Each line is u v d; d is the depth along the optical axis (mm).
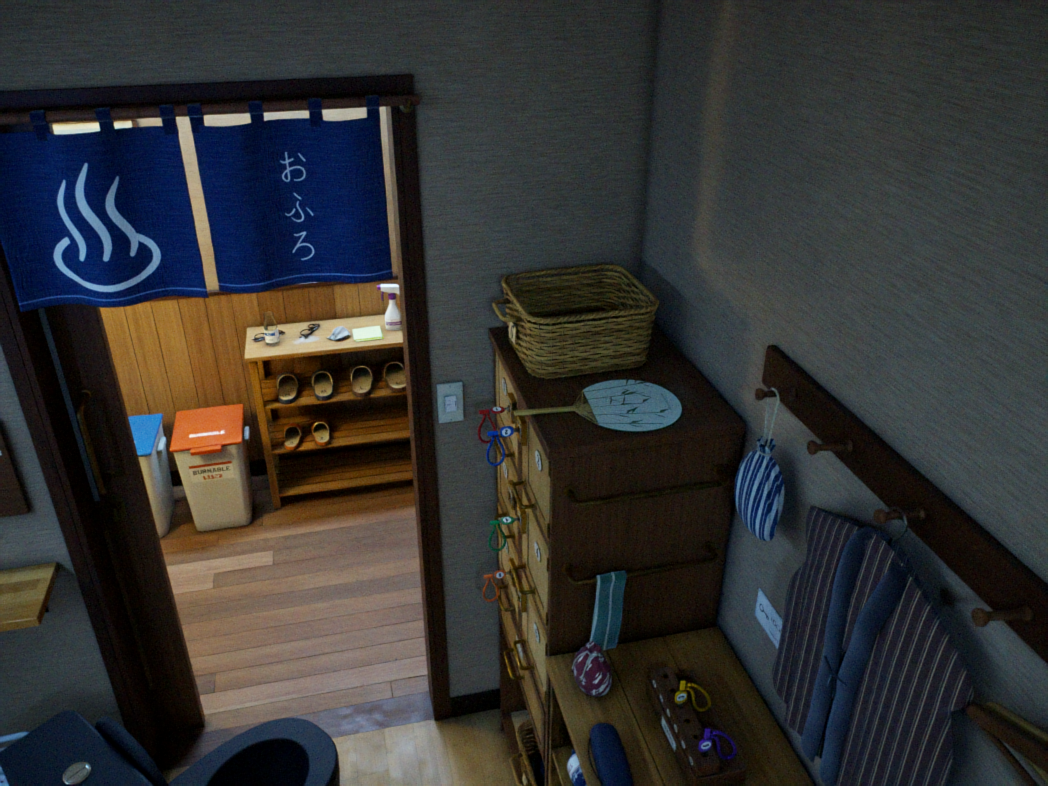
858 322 1341
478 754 2742
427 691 2965
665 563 1873
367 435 3849
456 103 1941
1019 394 1041
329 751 2260
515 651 2160
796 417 1557
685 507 1810
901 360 1250
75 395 2204
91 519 2302
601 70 1979
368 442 3819
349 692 2962
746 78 1595
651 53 1987
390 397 4067
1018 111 995
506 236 2118
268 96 1838
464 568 2587
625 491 1752
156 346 3696
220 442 3535
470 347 2240
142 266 1903
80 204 1794
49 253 1864
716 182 1762
